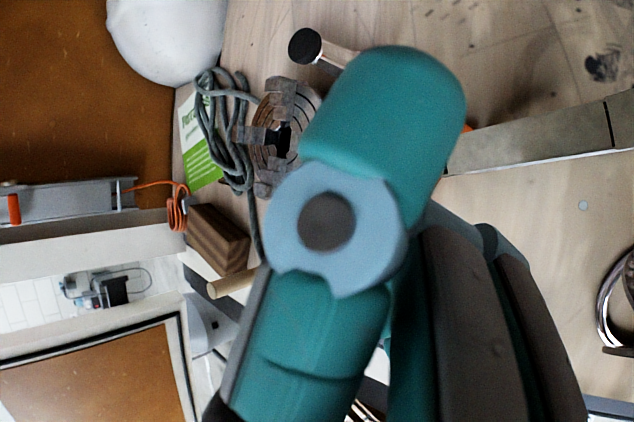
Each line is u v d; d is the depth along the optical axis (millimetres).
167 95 589
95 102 469
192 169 555
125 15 380
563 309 189
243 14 415
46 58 362
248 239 440
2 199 300
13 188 316
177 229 577
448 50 234
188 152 561
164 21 393
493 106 217
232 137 320
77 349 499
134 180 570
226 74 439
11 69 308
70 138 444
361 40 291
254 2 396
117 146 527
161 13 383
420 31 248
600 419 169
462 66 229
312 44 210
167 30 405
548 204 196
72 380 483
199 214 465
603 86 151
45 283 2105
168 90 588
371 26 280
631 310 144
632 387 131
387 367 358
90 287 2431
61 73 397
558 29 166
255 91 408
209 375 1759
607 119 82
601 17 136
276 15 368
